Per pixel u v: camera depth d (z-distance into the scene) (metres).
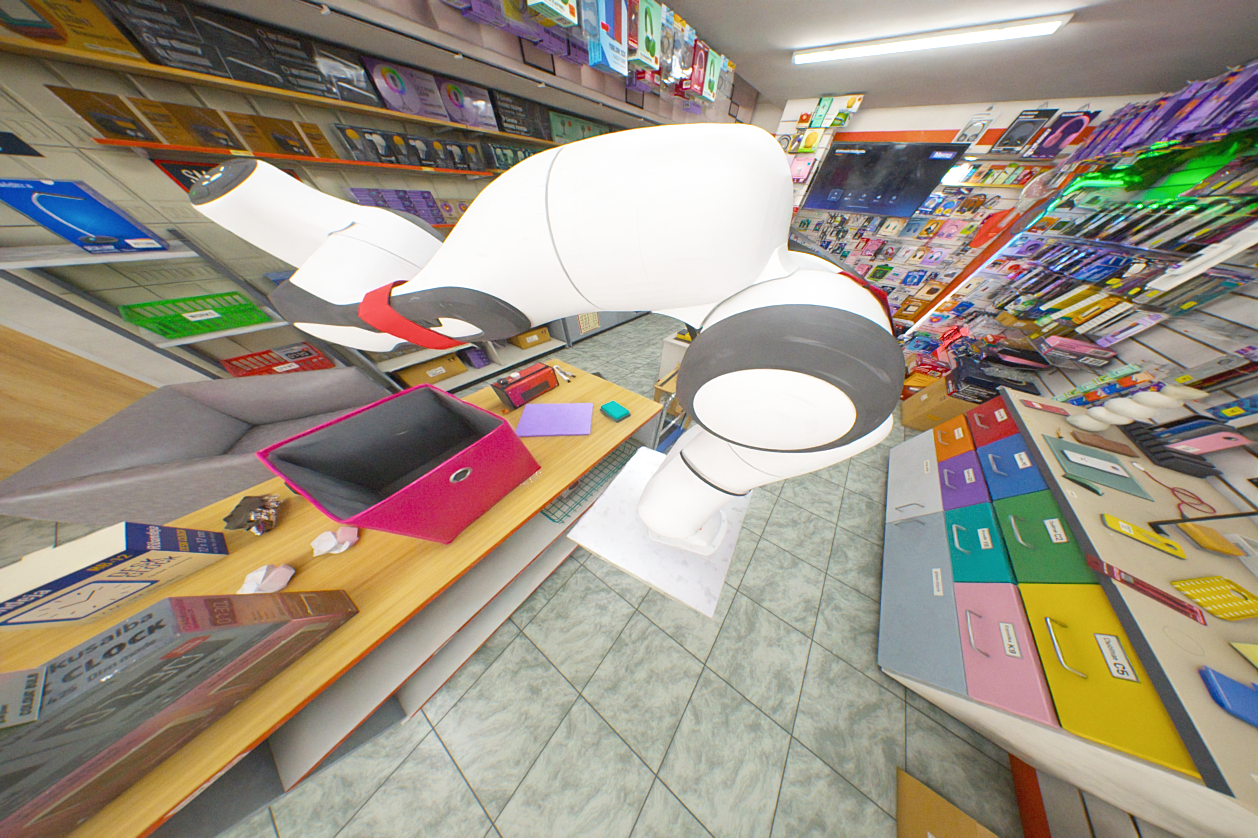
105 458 0.872
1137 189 1.970
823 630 1.083
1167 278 1.007
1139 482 0.845
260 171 0.202
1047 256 2.111
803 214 4.531
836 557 1.310
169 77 0.946
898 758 0.841
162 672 0.276
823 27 1.320
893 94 2.032
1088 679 0.561
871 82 1.863
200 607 0.304
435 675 0.844
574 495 1.011
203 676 0.311
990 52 1.424
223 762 0.332
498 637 1.010
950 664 0.777
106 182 0.998
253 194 0.200
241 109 1.107
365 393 1.374
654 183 0.106
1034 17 1.154
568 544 1.175
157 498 0.861
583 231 0.124
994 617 0.760
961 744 0.871
